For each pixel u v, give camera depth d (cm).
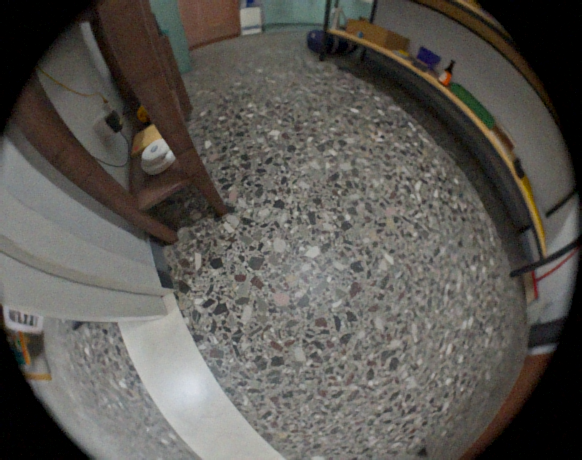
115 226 30.8
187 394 33.6
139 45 8.5
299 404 34.3
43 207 9.6
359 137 66.7
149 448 18.4
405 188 57.9
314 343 41.0
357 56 117.9
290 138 65.2
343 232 51.7
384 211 54.3
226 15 111.3
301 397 35.2
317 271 47.8
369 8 129.3
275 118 70.1
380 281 46.5
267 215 53.5
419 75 51.7
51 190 11.6
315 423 31.4
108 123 29.2
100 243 23.6
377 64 103.1
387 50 60.7
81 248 17.0
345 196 56.0
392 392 33.5
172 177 34.9
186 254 49.2
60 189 14.1
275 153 62.3
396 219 53.3
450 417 22.0
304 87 81.9
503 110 32.5
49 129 6.1
